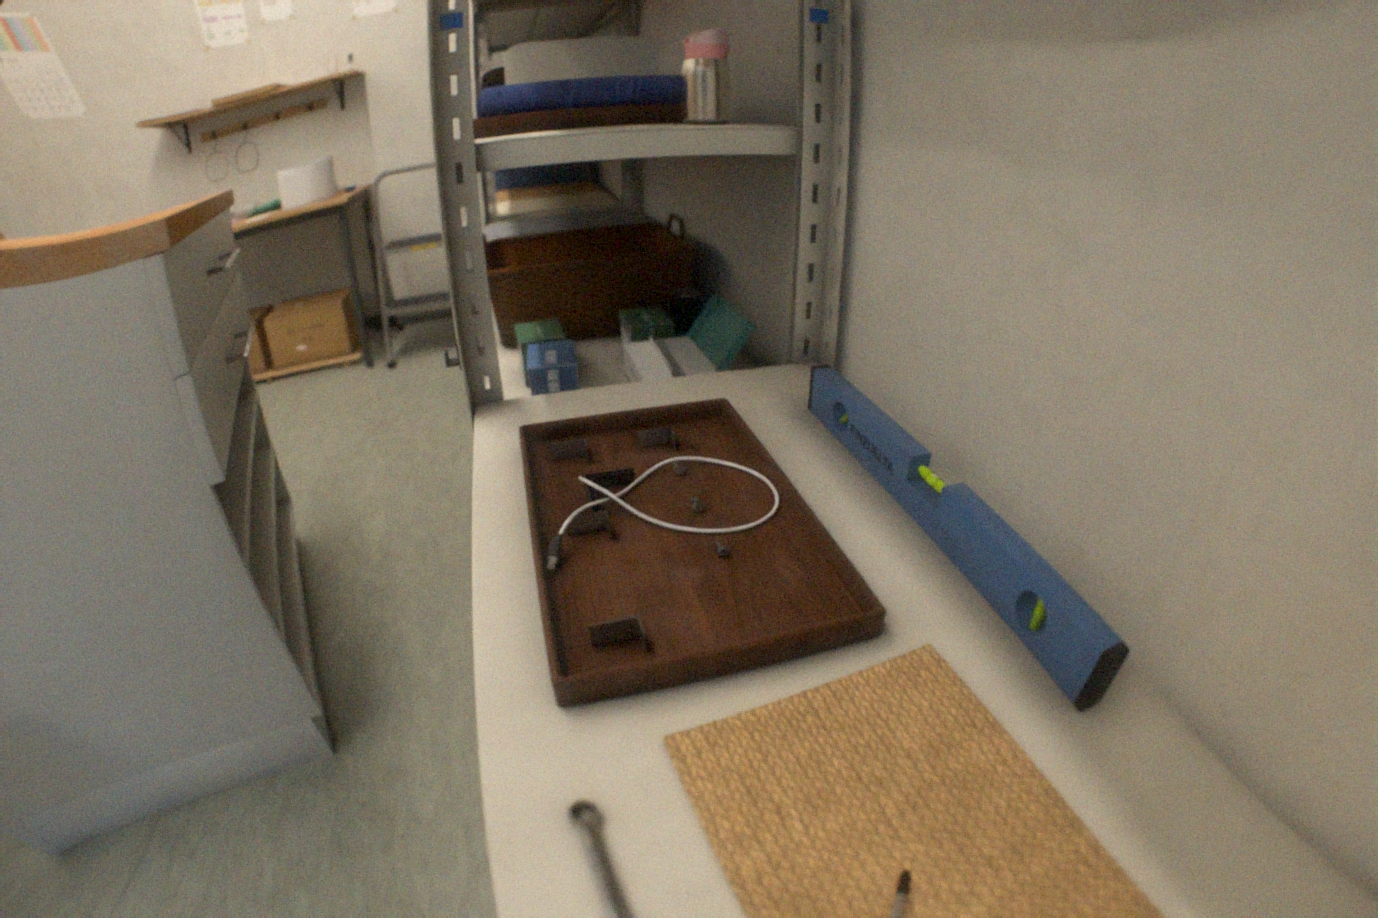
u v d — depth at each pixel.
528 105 0.777
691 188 1.321
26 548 0.550
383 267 2.592
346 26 2.153
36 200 2.053
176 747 0.778
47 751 0.654
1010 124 0.431
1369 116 0.204
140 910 0.667
